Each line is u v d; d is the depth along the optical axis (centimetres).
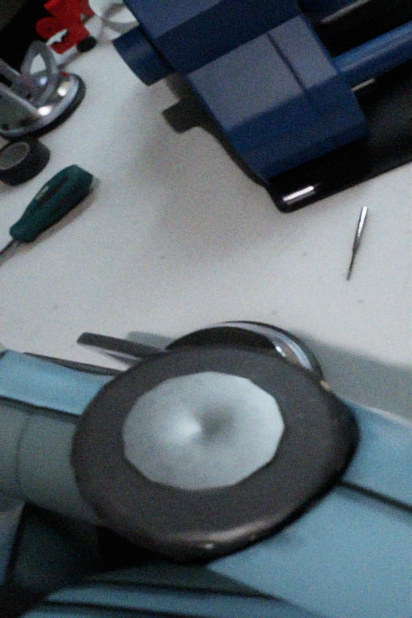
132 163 51.5
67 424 5.3
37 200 50.0
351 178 38.7
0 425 5.5
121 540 10.4
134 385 5.2
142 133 53.1
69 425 5.3
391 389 30.9
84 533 6.2
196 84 34.3
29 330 46.8
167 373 5.3
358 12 37.4
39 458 5.3
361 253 35.9
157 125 52.7
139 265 44.6
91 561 5.5
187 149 48.9
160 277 42.9
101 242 48.1
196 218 44.3
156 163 49.9
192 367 5.3
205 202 44.7
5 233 55.4
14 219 55.9
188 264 42.3
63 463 5.2
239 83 33.8
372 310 33.7
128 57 35.5
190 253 42.7
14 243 52.1
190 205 45.3
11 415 5.5
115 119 56.4
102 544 10.2
